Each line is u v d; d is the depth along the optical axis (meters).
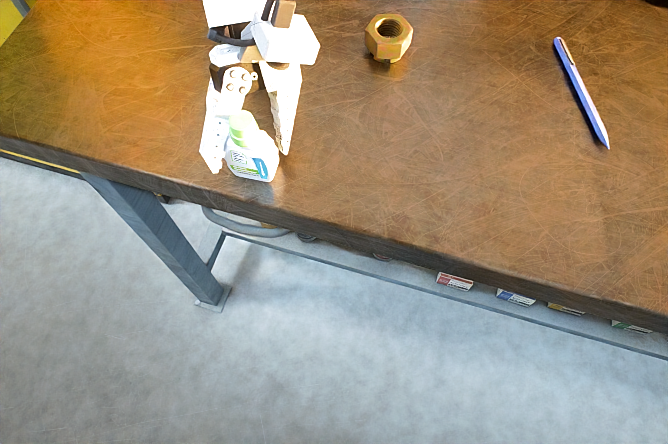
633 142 0.446
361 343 1.216
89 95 0.480
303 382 1.176
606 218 0.412
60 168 1.396
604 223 0.410
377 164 0.439
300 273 1.300
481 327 1.229
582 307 0.406
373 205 0.421
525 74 0.484
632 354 1.192
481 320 1.237
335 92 0.477
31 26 0.525
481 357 1.196
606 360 1.187
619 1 0.529
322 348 1.212
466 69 0.488
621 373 1.173
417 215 0.416
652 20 0.516
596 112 0.452
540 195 0.423
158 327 1.241
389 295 1.270
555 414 1.135
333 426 1.131
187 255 0.985
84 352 1.215
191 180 0.435
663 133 0.450
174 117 0.466
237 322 1.244
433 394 1.159
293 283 1.288
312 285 1.285
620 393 1.152
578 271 0.391
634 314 0.387
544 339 1.213
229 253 1.329
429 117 0.462
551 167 0.435
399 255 0.426
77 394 1.170
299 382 1.176
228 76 0.358
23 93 0.483
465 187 0.427
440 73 0.486
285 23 0.298
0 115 0.471
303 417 1.141
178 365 1.198
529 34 0.508
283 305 1.262
